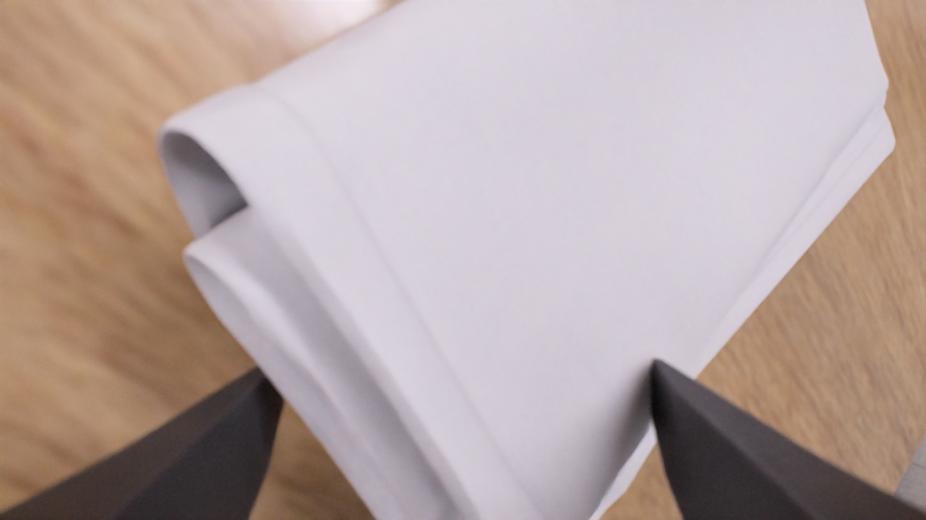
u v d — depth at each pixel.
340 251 0.083
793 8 0.182
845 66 0.196
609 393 0.117
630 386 0.120
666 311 0.129
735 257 0.144
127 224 0.136
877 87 0.209
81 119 0.129
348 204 0.086
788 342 0.269
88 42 0.128
